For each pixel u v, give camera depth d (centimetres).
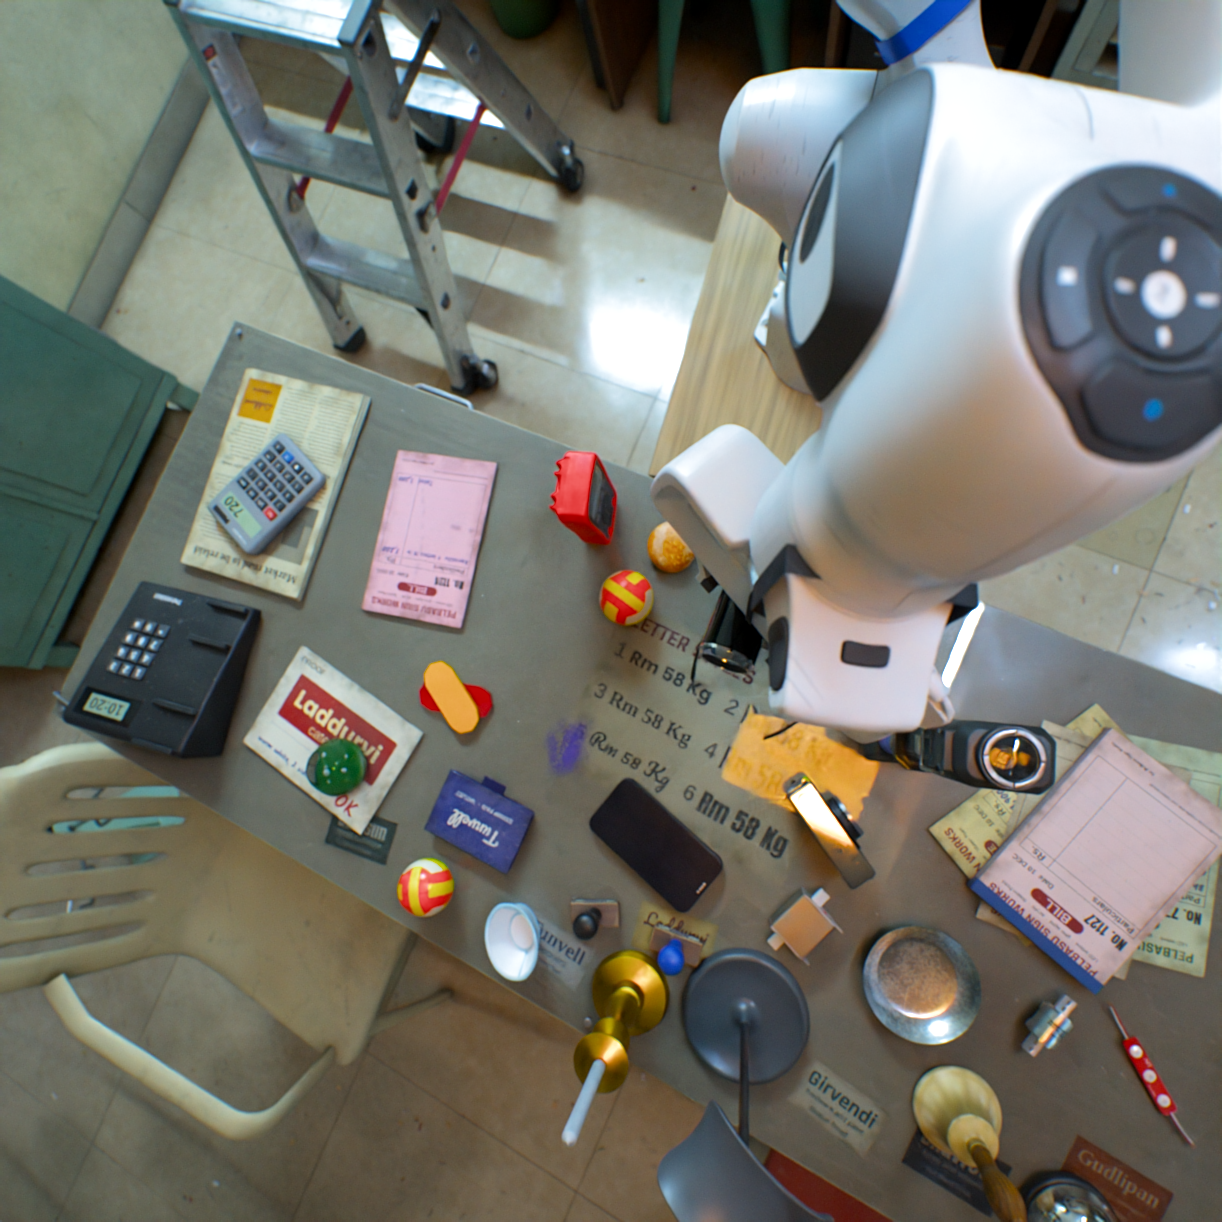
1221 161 21.1
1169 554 147.0
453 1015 165.1
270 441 93.0
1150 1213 64.0
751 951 72.9
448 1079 163.4
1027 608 151.2
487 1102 160.9
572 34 193.3
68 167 191.1
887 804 73.0
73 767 103.7
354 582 89.0
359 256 163.3
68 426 170.1
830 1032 71.3
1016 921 67.5
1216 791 66.8
